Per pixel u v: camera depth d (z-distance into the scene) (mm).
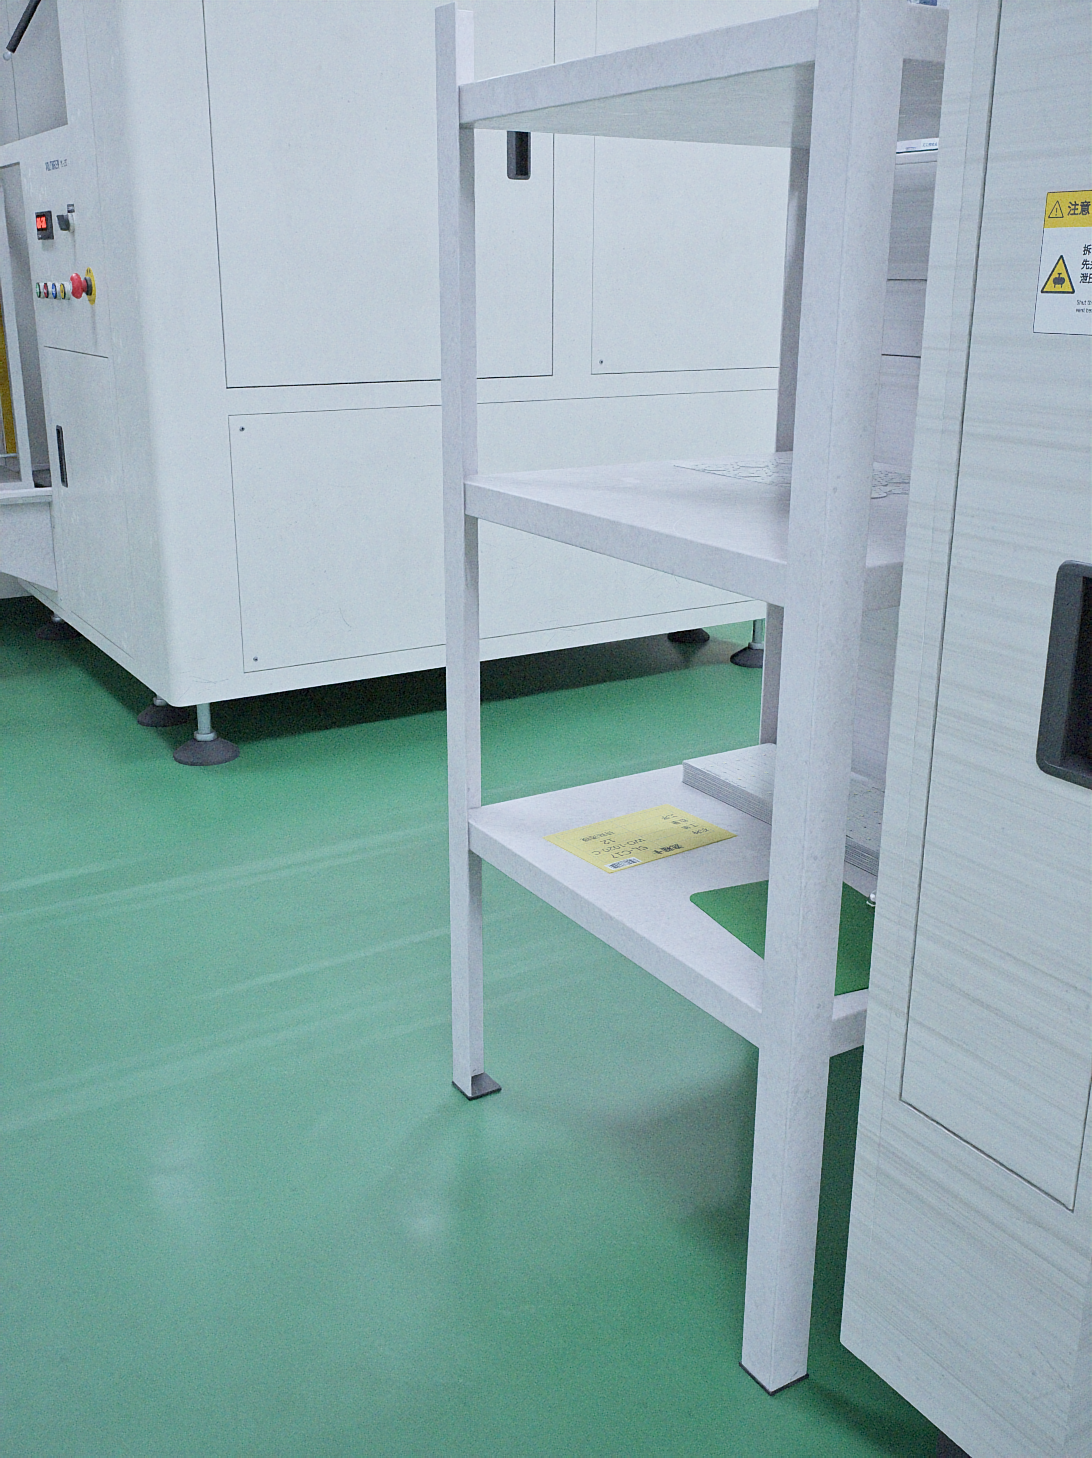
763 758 1456
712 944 1102
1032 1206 812
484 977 1685
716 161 2582
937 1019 854
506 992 1650
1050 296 706
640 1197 1285
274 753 2465
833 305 828
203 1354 1097
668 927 1131
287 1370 1081
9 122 2966
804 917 942
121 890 1917
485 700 2775
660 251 2569
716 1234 1236
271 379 2253
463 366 1255
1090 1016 756
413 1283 1175
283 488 2311
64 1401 1051
